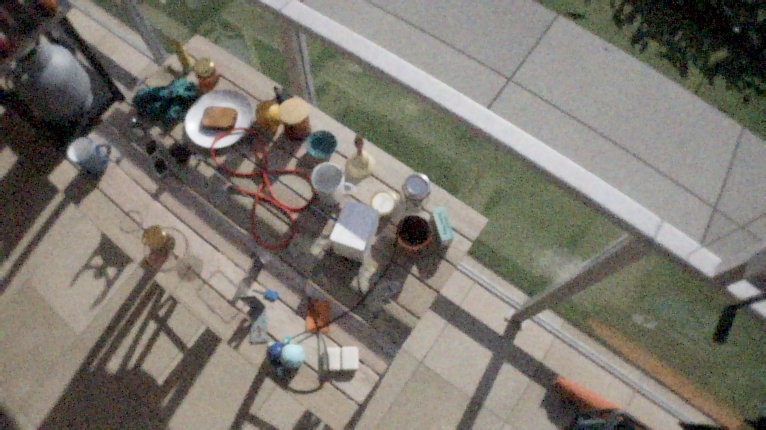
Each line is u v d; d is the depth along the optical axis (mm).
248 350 1103
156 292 1880
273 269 1181
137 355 1779
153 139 1294
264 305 1128
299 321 1134
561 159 984
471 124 1013
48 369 1734
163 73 1410
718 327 773
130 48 2374
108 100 2117
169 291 1150
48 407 1676
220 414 1709
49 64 1793
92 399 1702
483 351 1832
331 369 1074
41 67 1760
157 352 1787
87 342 1787
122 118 1343
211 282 1163
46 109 1877
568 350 1839
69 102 1927
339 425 1044
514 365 1813
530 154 986
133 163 1286
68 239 1954
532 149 991
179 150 1232
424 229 1176
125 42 2290
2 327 1787
